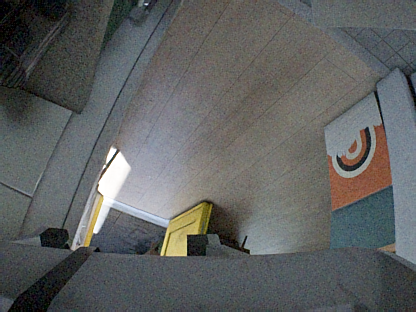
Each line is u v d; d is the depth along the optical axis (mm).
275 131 1817
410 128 1024
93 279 74
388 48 1121
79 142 432
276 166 2139
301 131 1763
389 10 359
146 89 1720
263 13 1161
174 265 86
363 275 75
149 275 79
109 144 451
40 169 382
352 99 1448
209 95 1670
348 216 1347
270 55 1348
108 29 456
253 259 91
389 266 75
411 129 1017
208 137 2009
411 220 882
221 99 1678
